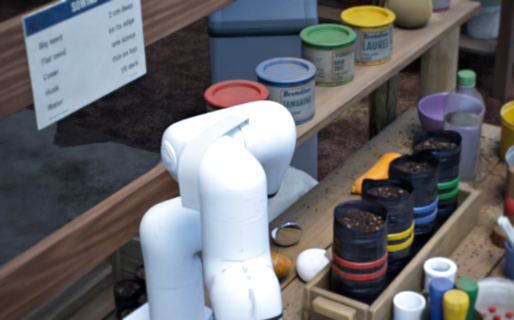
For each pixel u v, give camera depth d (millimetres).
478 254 1737
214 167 1108
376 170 1919
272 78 1548
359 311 1506
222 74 3235
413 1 1901
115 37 1329
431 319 1468
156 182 1494
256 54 3205
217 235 1131
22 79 1209
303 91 1557
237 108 1214
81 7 1260
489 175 1980
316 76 1703
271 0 3164
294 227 1750
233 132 1184
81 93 1300
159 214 1334
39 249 1321
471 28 4164
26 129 3971
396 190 1617
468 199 1770
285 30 3162
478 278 1677
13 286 1288
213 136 1147
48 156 3765
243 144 1188
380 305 1507
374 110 2223
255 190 1111
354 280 1524
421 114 2069
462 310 1406
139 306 2385
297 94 1554
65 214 3388
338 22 4409
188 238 1337
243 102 1473
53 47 1236
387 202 1548
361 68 1773
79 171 3651
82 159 3735
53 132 3950
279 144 1215
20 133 3941
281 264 1651
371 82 1721
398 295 1545
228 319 1128
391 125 2192
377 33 1754
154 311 1397
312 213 1875
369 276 1520
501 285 1604
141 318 1466
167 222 1328
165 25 1416
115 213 1429
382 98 2201
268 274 1142
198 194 1134
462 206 1750
